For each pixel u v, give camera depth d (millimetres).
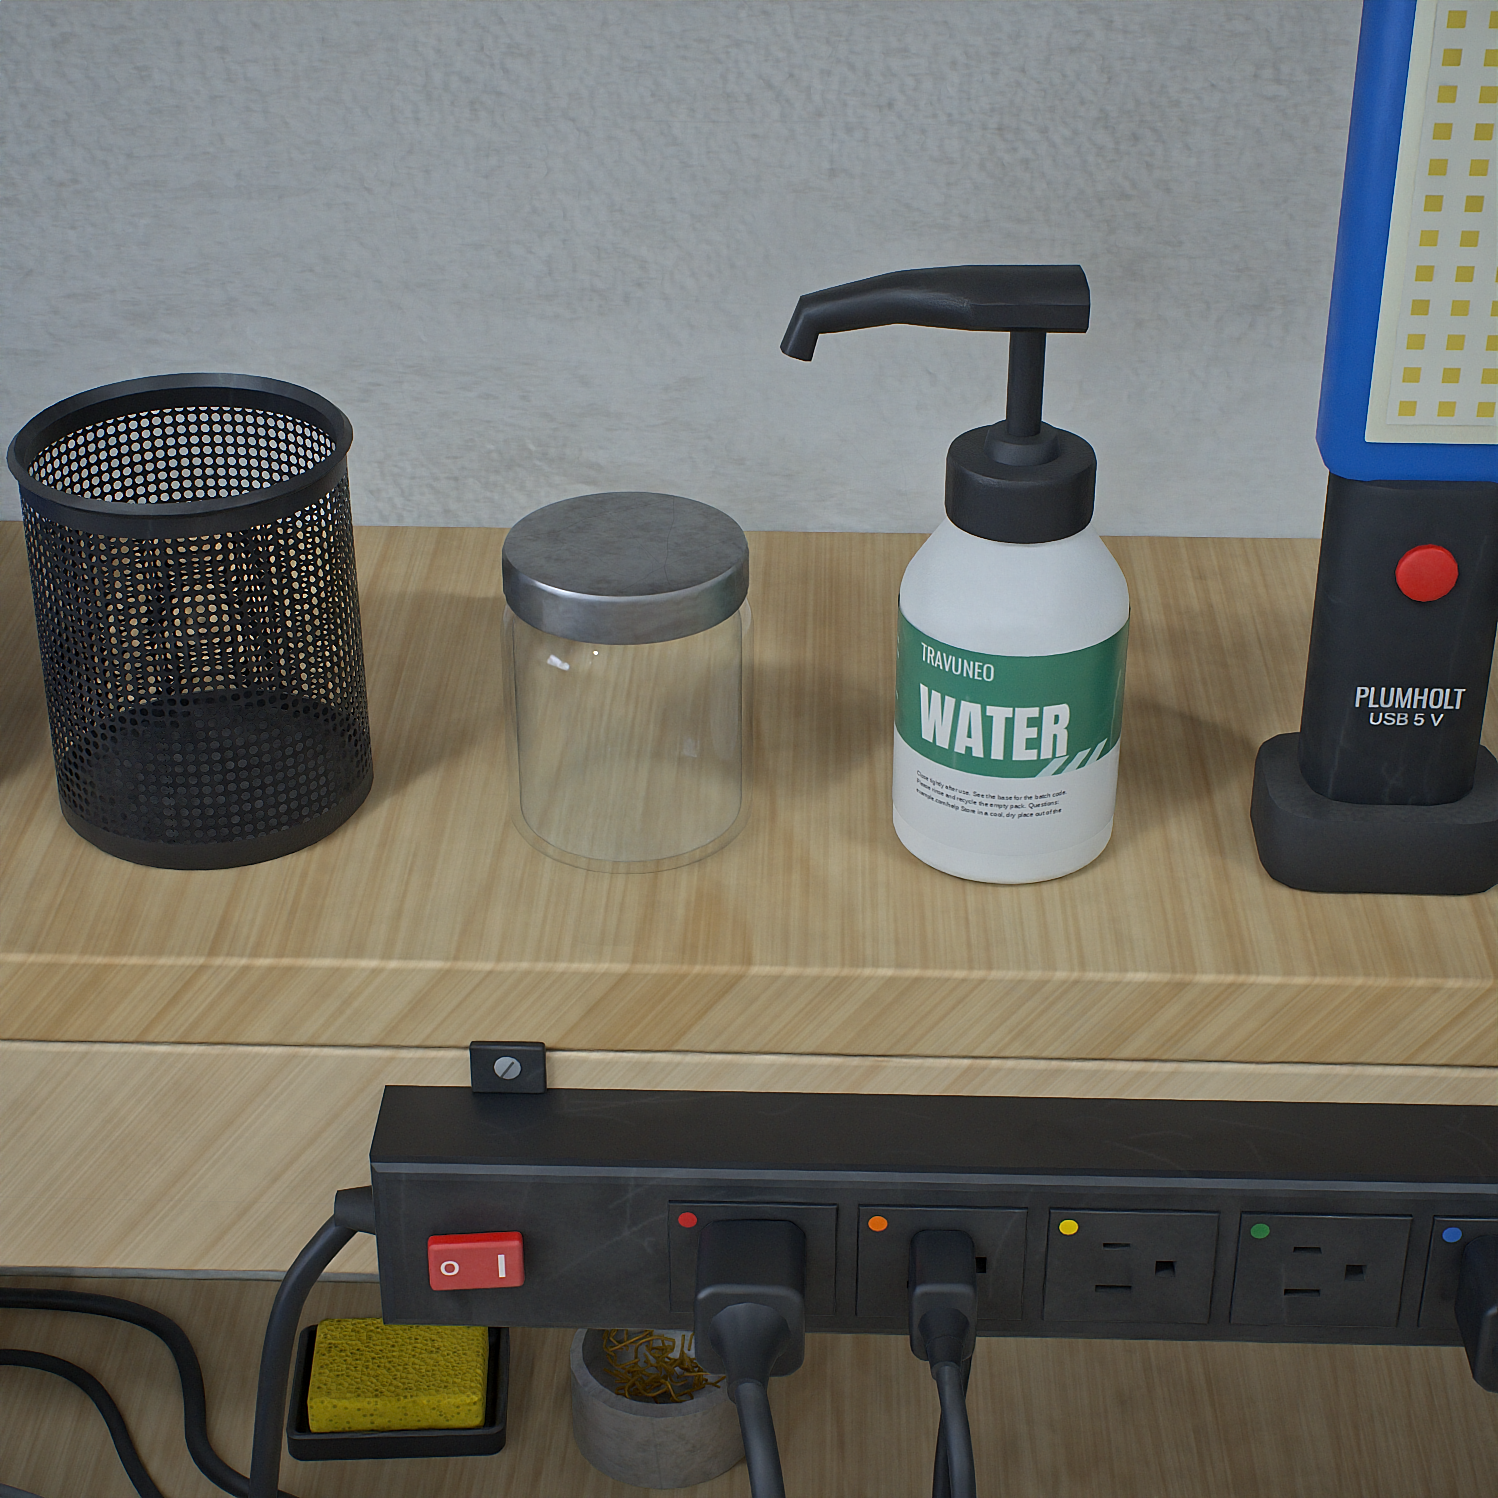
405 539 862
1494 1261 644
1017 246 824
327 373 850
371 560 849
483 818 721
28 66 806
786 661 794
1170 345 838
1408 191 610
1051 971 662
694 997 667
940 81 801
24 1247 711
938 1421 959
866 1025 670
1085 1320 670
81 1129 692
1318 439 654
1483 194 609
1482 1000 661
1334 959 666
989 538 658
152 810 717
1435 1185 651
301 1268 683
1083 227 821
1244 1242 657
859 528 870
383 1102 676
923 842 696
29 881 695
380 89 806
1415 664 665
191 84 807
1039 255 825
